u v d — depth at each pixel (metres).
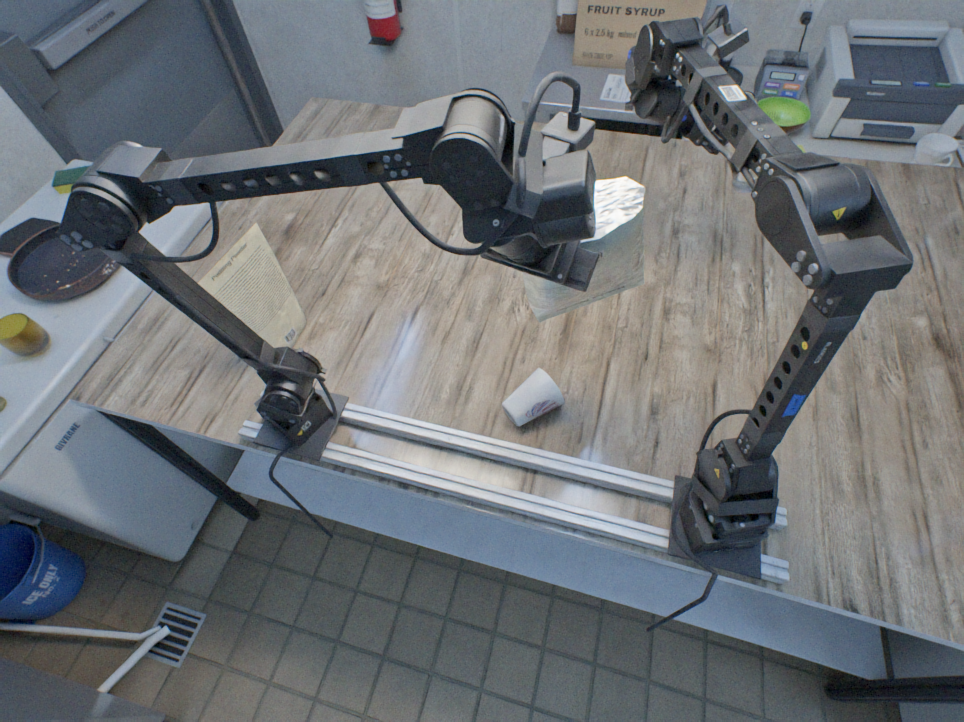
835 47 1.678
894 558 0.859
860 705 1.477
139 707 1.408
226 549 1.806
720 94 0.650
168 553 1.681
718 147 0.648
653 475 0.956
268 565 1.768
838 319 0.518
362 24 2.223
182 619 1.690
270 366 0.815
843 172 0.510
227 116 2.529
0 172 1.569
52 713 1.124
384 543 1.787
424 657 1.592
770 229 0.545
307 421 0.964
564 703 1.509
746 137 0.603
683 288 1.194
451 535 1.563
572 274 0.585
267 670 1.597
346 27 2.253
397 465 0.962
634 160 1.456
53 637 1.686
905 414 0.995
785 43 1.869
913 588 0.834
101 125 1.943
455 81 2.317
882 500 0.910
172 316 1.232
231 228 1.392
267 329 1.072
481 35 2.126
